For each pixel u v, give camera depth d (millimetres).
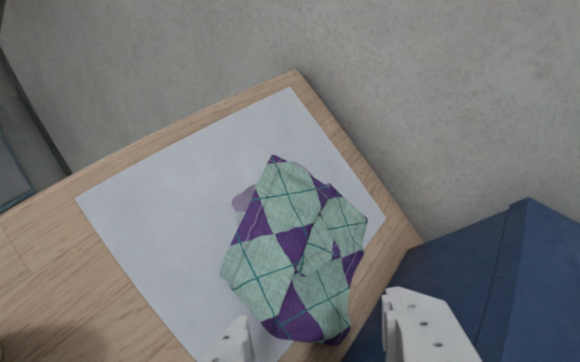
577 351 167
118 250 211
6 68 996
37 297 172
